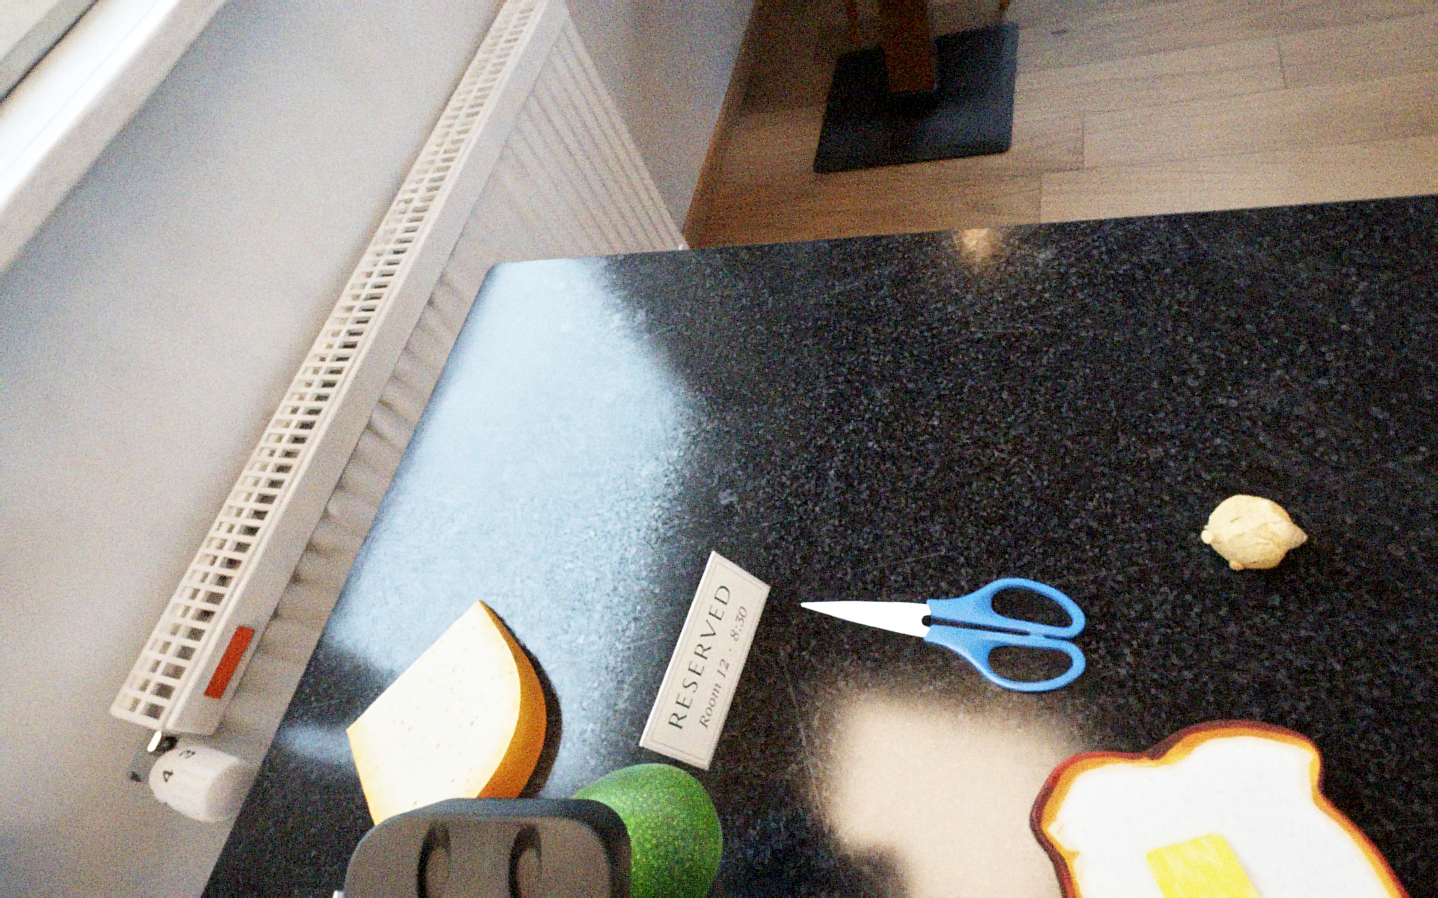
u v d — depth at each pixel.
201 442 0.690
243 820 0.459
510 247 0.933
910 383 0.449
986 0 1.761
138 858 0.655
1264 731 0.288
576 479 0.502
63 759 0.599
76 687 0.606
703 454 0.475
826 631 0.392
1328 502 0.341
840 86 1.765
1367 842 0.262
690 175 1.653
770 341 0.503
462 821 0.126
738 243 1.642
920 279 0.485
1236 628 0.329
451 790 0.392
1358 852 0.263
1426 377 0.352
